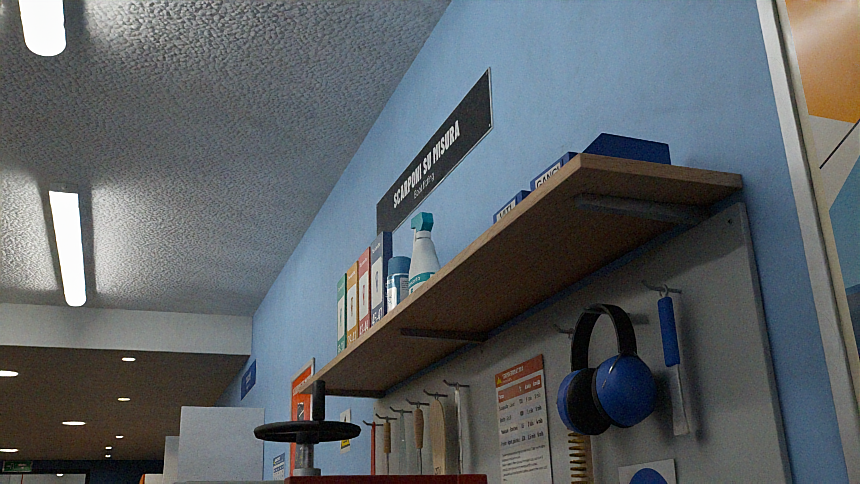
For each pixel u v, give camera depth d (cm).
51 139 288.7
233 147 299.0
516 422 160.9
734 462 103.9
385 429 228.2
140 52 239.8
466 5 210.7
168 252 403.2
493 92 189.6
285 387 397.7
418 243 186.9
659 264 122.1
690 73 121.3
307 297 366.8
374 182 278.7
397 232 249.6
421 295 151.4
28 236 376.6
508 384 165.6
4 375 546.9
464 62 208.6
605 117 142.6
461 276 141.0
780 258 101.4
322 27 231.1
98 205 345.3
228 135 290.1
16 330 472.9
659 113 127.8
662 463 117.1
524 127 172.6
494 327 176.2
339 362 205.4
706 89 117.5
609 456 130.2
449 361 197.3
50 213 351.8
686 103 121.6
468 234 196.5
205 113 274.9
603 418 124.9
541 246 127.7
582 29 152.8
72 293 433.8
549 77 163.8
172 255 407.5
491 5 195.1
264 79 255.9
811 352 95.6
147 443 931.0
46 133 284.4
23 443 894.5
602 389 115.6
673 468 114.7
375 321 215.5
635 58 135.4
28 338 473.7
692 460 111.5
